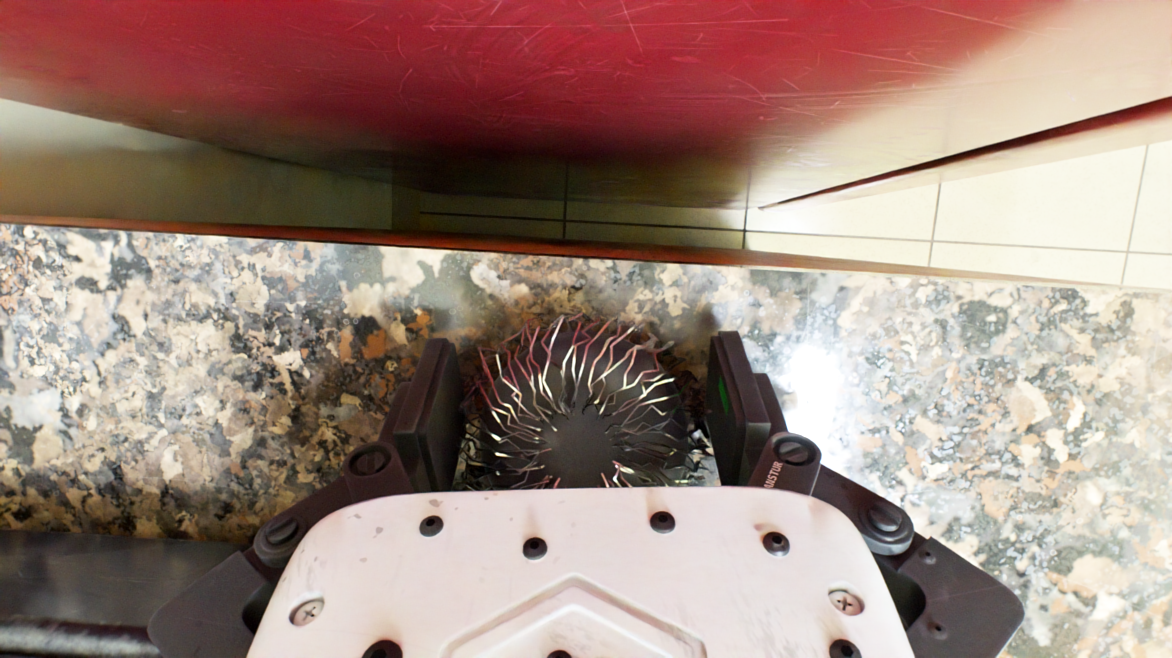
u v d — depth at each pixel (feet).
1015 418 0.612
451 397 0.556
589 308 0.630
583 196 2.778
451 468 0.549
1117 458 0.610
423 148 1.394
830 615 0.299
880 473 0.631
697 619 0.296
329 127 1.162
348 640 0.295
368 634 0.297
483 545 0.333
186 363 0.674
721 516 0.345
